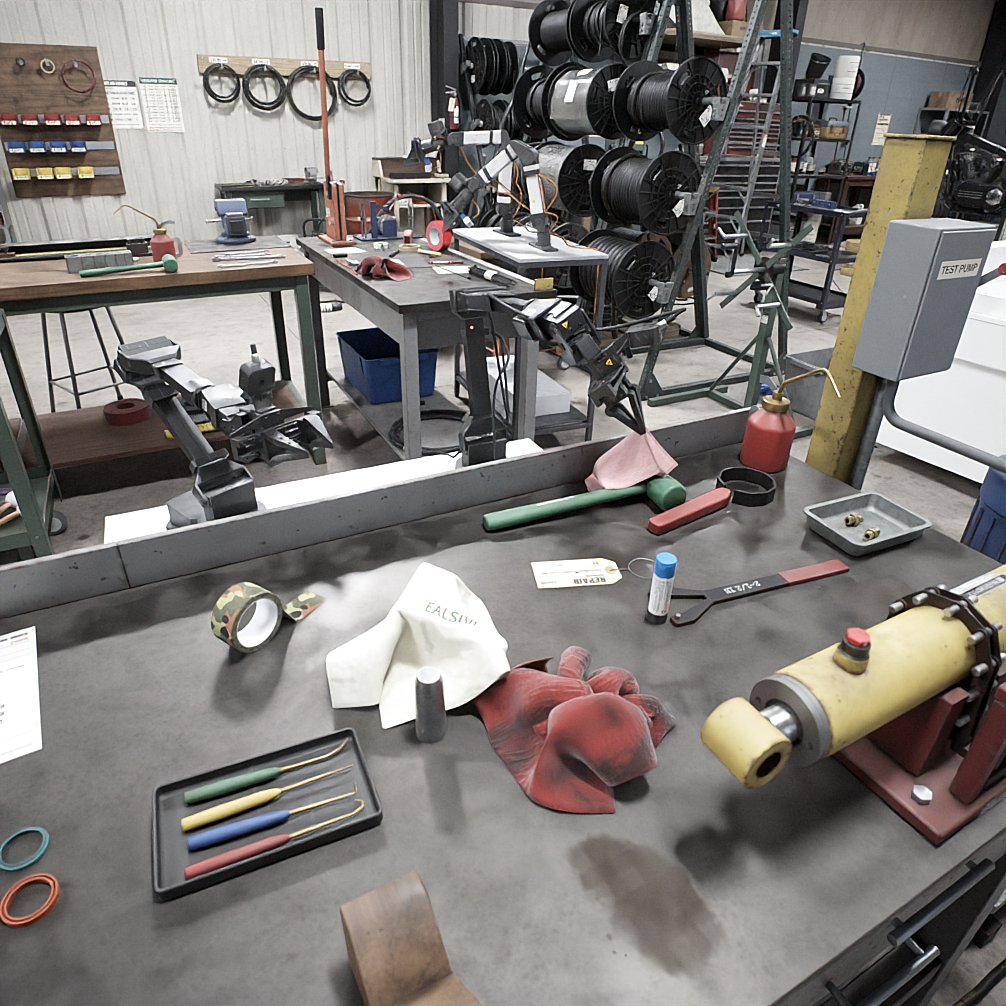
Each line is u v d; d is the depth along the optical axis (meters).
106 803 0.612
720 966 0.506
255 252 2.854
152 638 0.810
